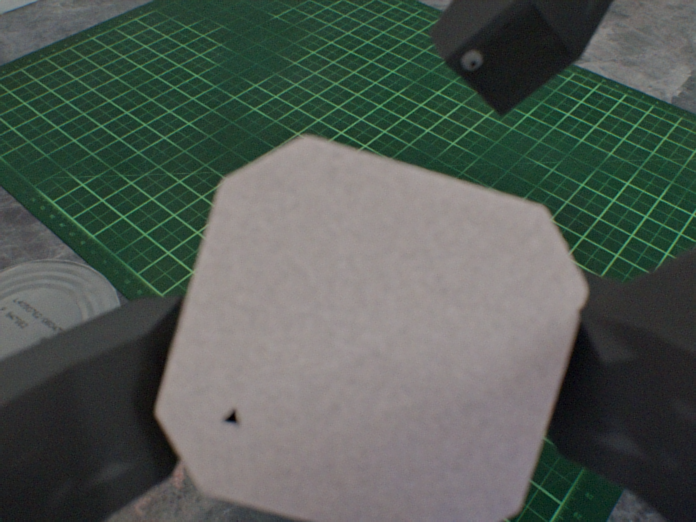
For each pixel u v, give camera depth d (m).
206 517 0.293
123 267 0.393
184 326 0.084
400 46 0.583
